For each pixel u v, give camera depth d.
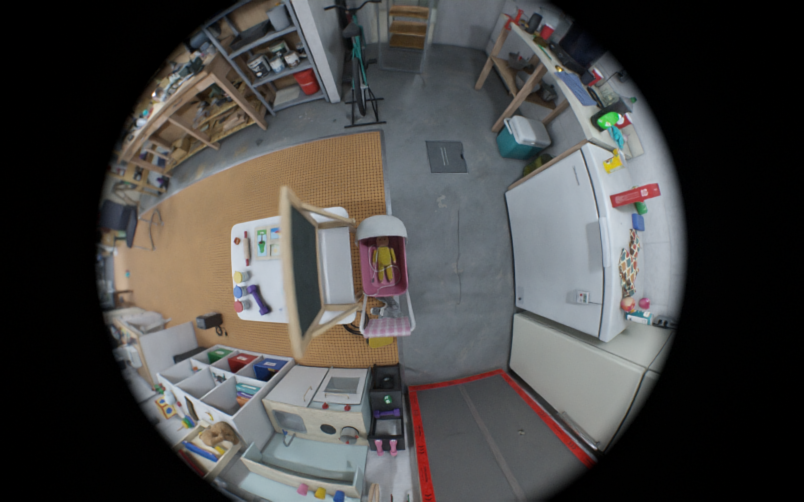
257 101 1.208
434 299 1.275
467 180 1.313
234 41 0.501
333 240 0.797
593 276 0.548
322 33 0.699
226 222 1.313
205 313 1.275
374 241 1.084
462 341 1.257
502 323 1.259
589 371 0.463
